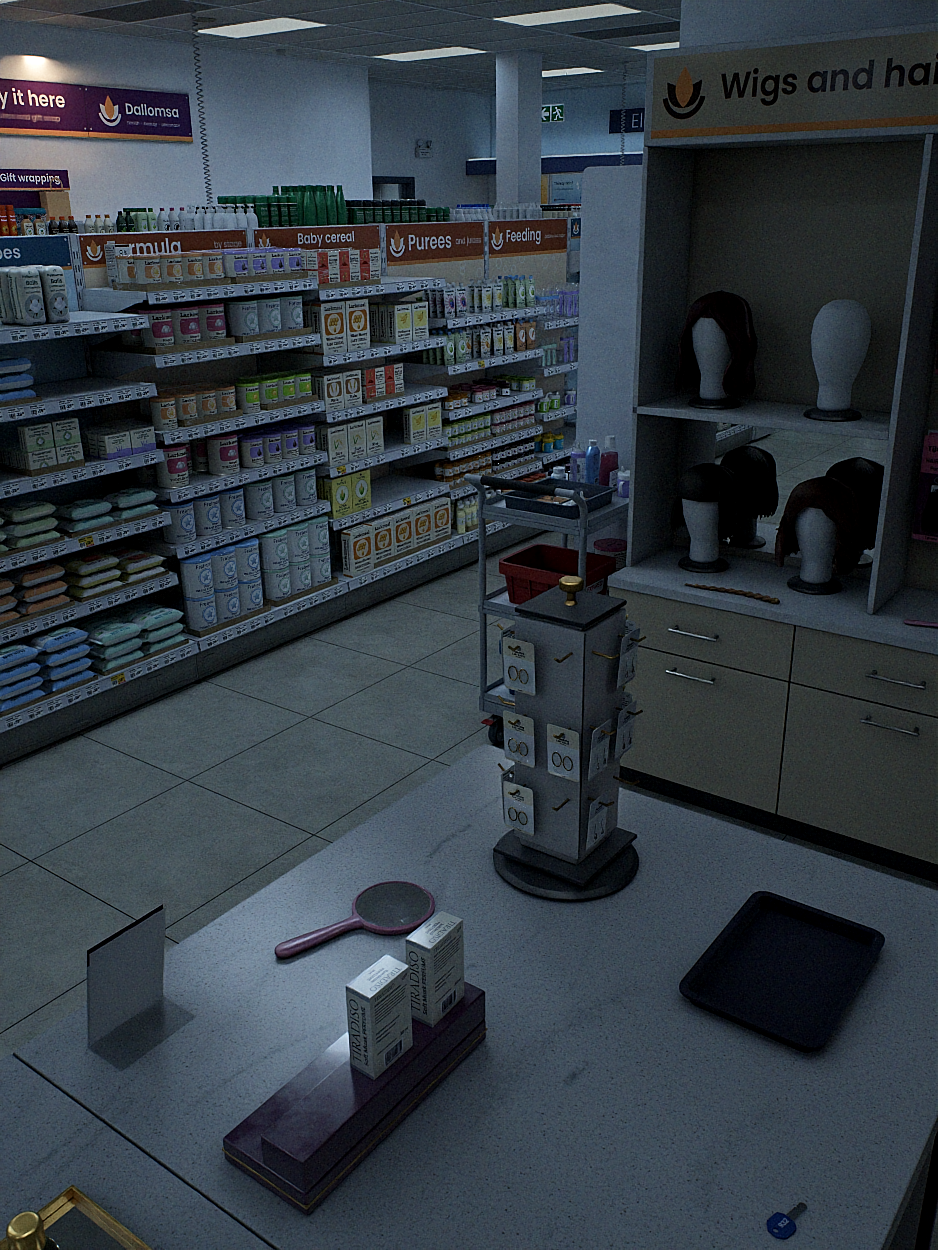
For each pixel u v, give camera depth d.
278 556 4.748
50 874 3.220
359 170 12.540
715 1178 1.092
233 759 3.876
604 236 3.729
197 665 4.480
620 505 3.675
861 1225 1.040
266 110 11.289
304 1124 1.074
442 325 5.451
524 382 6.154
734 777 3.339
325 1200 1.074
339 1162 1.082
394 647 4.838
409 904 1.510
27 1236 0.928
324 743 3.982
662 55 2.933
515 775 1.558
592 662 1.444
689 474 3.332
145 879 3.189
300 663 4.682
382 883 1.556
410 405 5.795
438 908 1.517
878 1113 1.167
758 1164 1.107
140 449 4.128
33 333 3.659
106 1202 1.075
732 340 3.115
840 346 2.945
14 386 3.681
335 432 4.970
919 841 3.041
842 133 2.725
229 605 4.566
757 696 3.209
